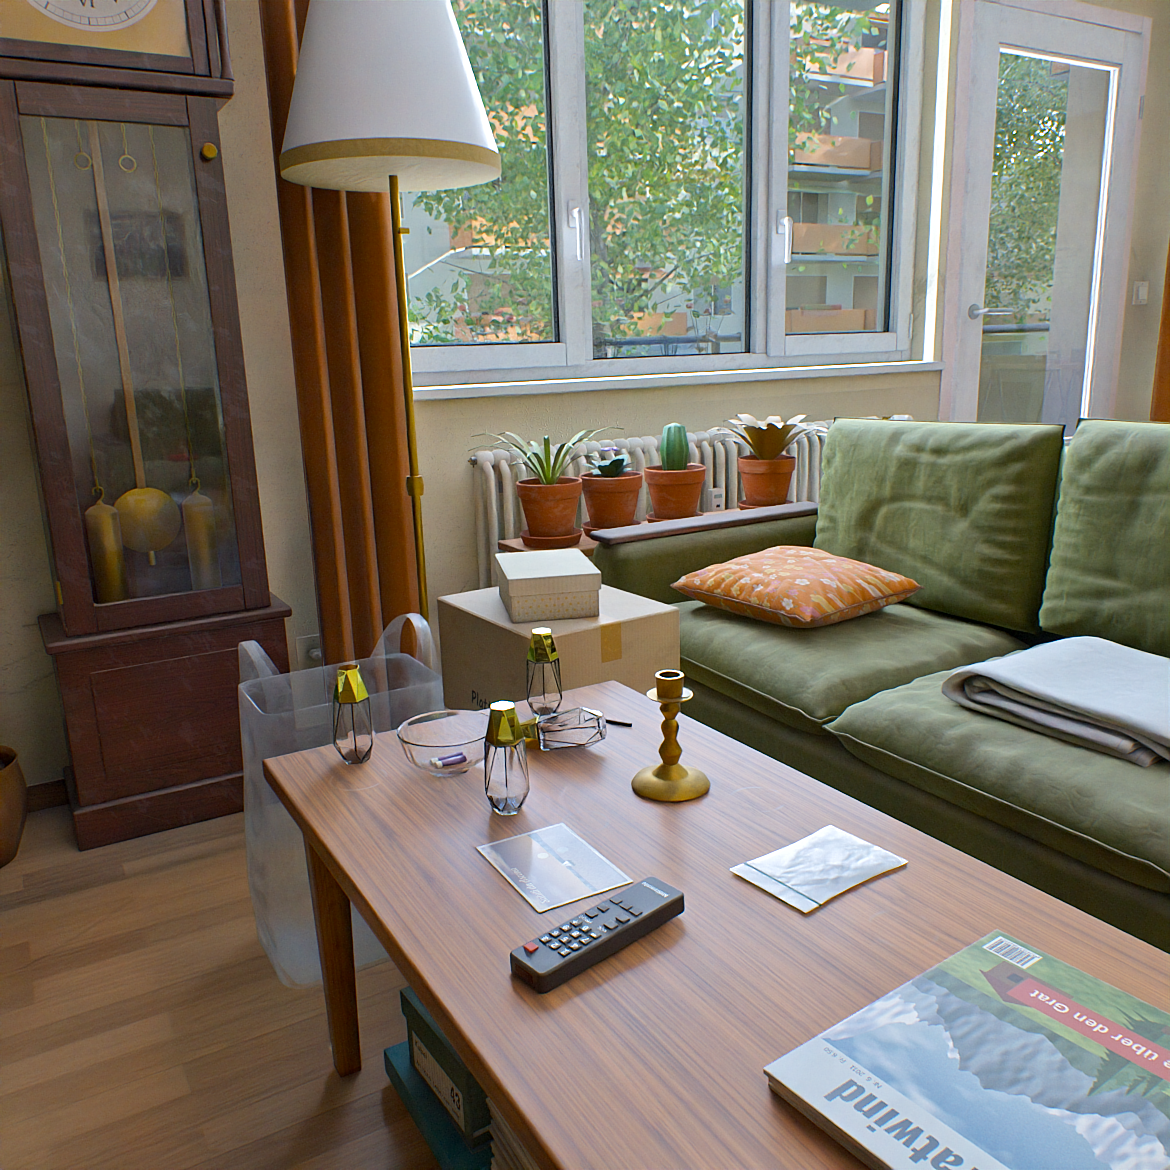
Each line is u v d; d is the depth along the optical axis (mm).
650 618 1732
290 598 2456
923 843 1046
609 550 2173
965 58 3229
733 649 1890
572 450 2670
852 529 2219
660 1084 719
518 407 2670
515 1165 1067
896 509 2115
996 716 1486
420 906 958
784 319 3161
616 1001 811
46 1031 1507
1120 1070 690
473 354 2654
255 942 1718
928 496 2040
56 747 2251
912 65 3227
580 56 2669
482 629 1756
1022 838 1388
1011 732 1444
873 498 2160
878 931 894
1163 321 3826
